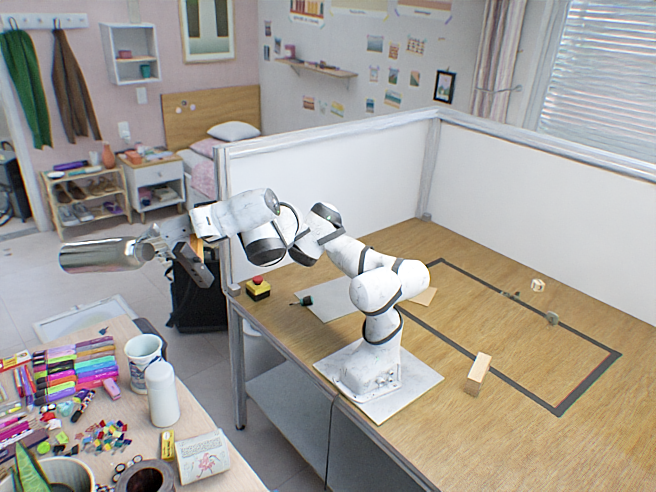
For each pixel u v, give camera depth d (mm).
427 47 3085
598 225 1918
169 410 1357
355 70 3603
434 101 3161
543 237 2109
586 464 1312
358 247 1489
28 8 3213
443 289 2006
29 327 2847
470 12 2805
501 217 2240
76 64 3408
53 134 3603
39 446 1281
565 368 1633
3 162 3737
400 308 1876
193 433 1368
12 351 2670
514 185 2144
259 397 2166
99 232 3867
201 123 4305
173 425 1388
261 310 1820
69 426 1369
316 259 1570
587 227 1952
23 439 1314
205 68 4169
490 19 2568
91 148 3818
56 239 3738
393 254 2236
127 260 1137
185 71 4065
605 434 1402
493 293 2000
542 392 1531
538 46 2608
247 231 1178
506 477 1264
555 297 1999
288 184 1933
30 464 935
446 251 2287
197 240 1098
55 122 3580
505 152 2133
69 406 1415
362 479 1843
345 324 1774
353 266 1456
